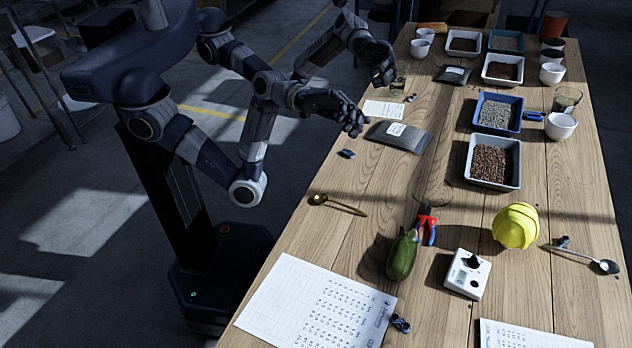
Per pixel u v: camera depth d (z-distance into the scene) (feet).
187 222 4.964
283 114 10.187
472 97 4.832
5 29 7.408
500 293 2.843
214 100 10.854
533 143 4.114
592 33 13.104
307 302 2.847
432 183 3.725
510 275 2.951
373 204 3.553
